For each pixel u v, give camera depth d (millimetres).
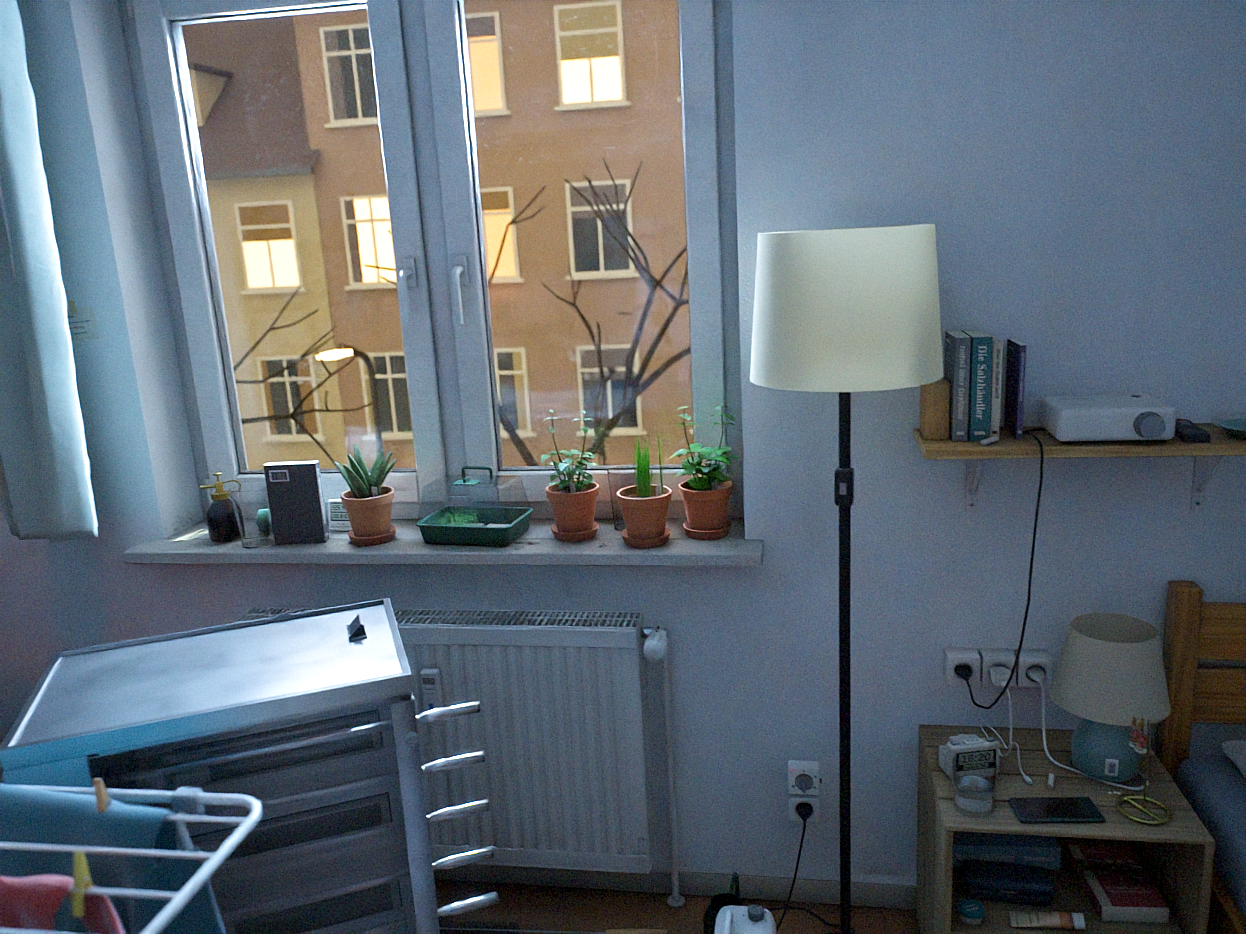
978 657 2063
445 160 2181
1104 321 1908
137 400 2292
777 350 1662
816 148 1917
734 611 2177
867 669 2159
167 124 2266
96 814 1164
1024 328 1935
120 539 2391
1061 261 1895
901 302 1592
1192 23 1766
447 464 2377
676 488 2277
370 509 2199
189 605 2404
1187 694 1987
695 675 2230
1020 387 1841
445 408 2343
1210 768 1949
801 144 1920
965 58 1837
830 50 1871
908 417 2013
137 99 2282
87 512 2154
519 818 2253
